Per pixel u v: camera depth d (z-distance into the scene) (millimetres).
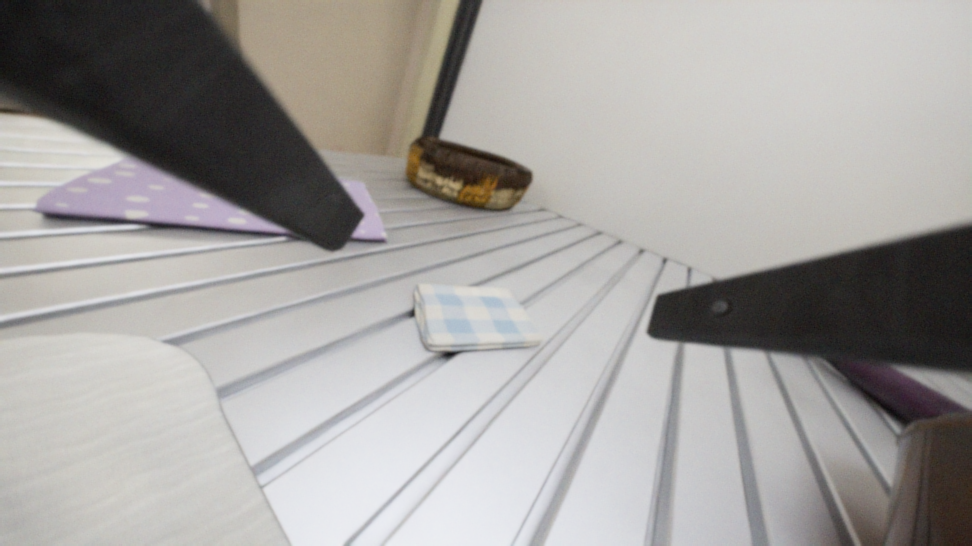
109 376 126
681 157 551
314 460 122
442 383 175
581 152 627
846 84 431
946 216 430
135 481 100
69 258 178
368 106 1625
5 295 146
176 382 131
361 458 128
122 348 137
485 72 663
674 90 523
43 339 131
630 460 165
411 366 180
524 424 166
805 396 282
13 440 99
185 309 169
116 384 124
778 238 526
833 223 487
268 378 159
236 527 98
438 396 166
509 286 307
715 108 506
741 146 507
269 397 140
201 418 122
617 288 389
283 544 98
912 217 445
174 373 134
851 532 166
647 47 520
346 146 1683
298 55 1268
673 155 555
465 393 173
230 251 227
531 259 395
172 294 184
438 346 195
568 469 158
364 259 273
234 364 149
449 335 201
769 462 194
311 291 213
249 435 124
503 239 431
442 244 353
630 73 544
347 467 124
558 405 186
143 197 241
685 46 497
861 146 445
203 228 241
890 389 297
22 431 102
